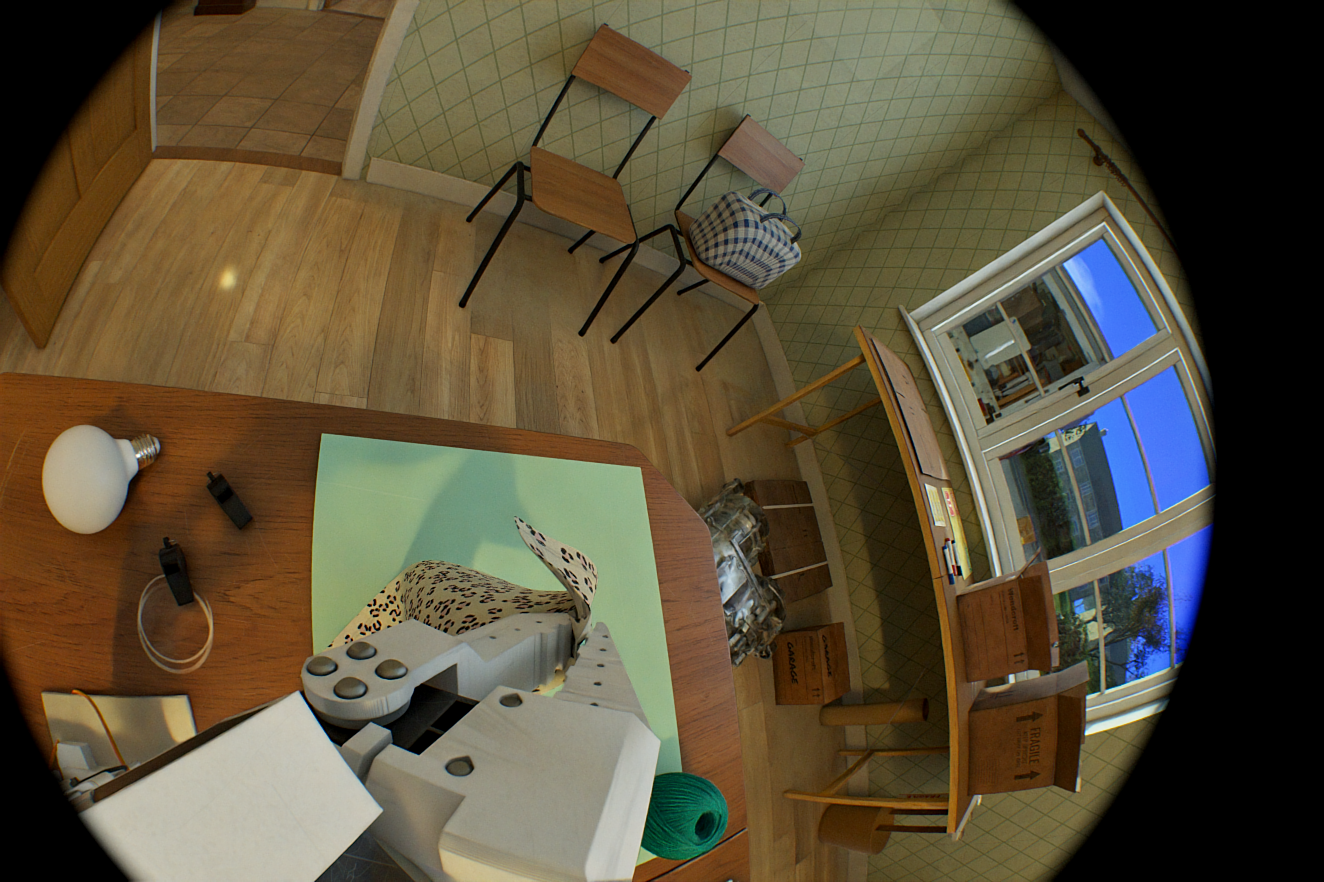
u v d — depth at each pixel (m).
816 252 1.999
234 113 1.094
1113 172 0.572
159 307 0.812
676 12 0.887
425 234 1.419
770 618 1.272
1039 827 0.667
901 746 1.400
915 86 0.996
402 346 1.224
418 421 0.389
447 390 1.256
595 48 0.951
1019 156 1.004
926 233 1.521
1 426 0.134
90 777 0.083
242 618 0.249
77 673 0.143
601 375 1.612
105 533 0.198
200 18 1.038
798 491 1.938
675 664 0.438
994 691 0.963
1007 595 0.910
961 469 1.418
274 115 1.208
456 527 0.370
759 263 1.428
